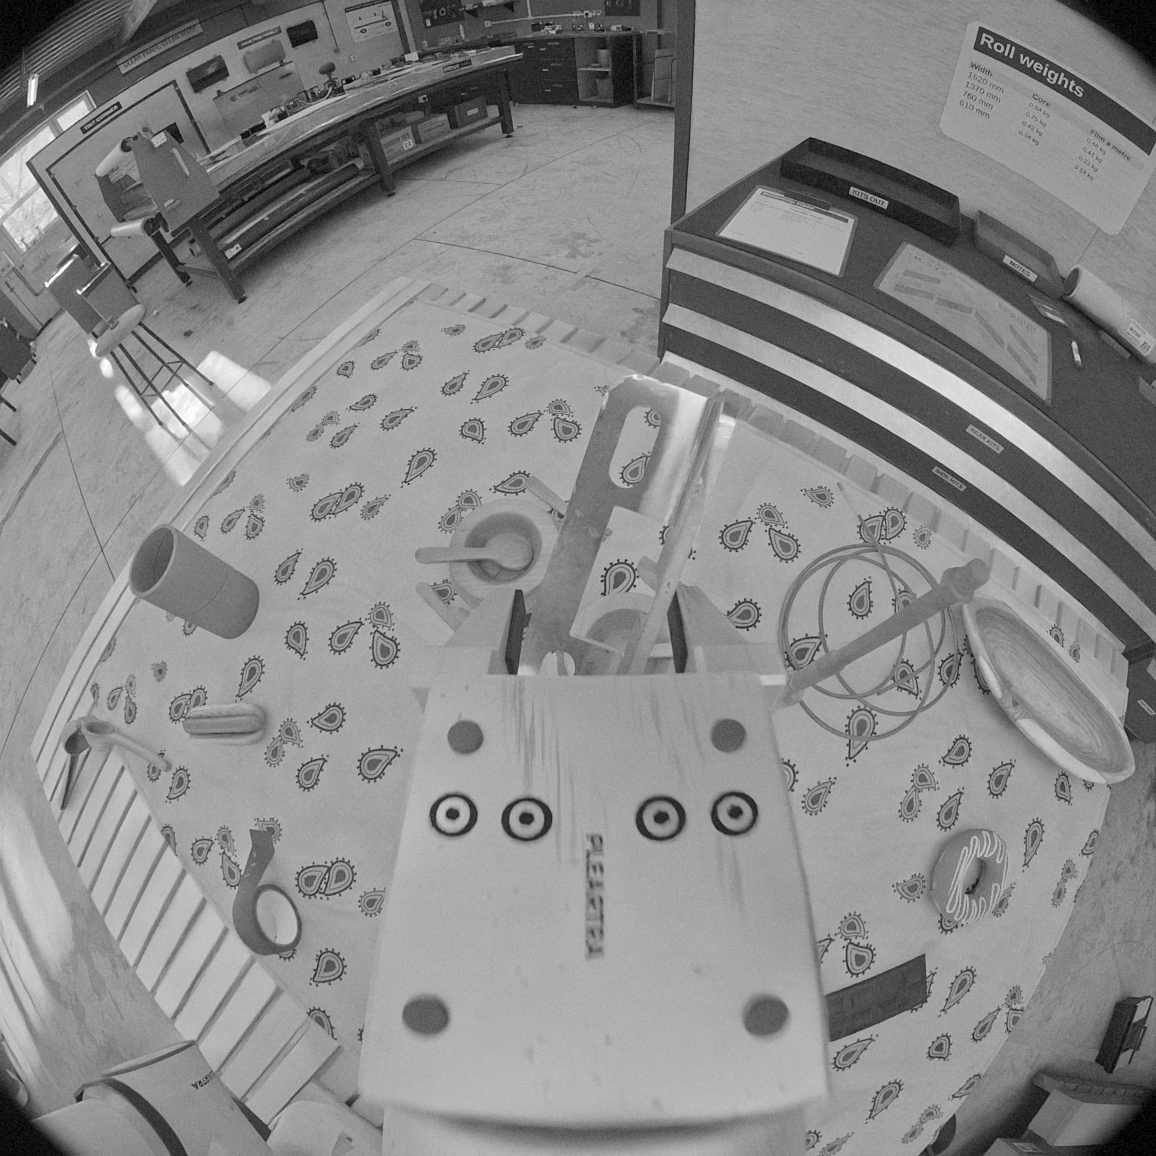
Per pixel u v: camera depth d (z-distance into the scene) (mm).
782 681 97
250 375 1903
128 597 537
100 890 359
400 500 549
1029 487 584
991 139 540
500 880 58
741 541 496
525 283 1936
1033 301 595
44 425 2278
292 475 585
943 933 311
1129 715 839
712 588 478
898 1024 277
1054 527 581
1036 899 299
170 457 1753
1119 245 474
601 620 441
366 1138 237
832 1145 218
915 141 691
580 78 3194
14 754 1192
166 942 341
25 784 1134
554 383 604
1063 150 414
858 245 648
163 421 1885
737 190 739
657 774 70
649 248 2009
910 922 324
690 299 776
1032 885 307
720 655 102
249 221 2421
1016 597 441
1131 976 534
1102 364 534
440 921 53
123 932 344
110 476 1790
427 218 2378
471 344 652
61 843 1039
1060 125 368
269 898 359
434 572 508
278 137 1642
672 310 808
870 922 332
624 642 437
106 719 460
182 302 2510
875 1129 217
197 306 2405
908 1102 225
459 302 704
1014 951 279
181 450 1759
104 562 1556
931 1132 192
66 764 403
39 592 1552
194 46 2665
